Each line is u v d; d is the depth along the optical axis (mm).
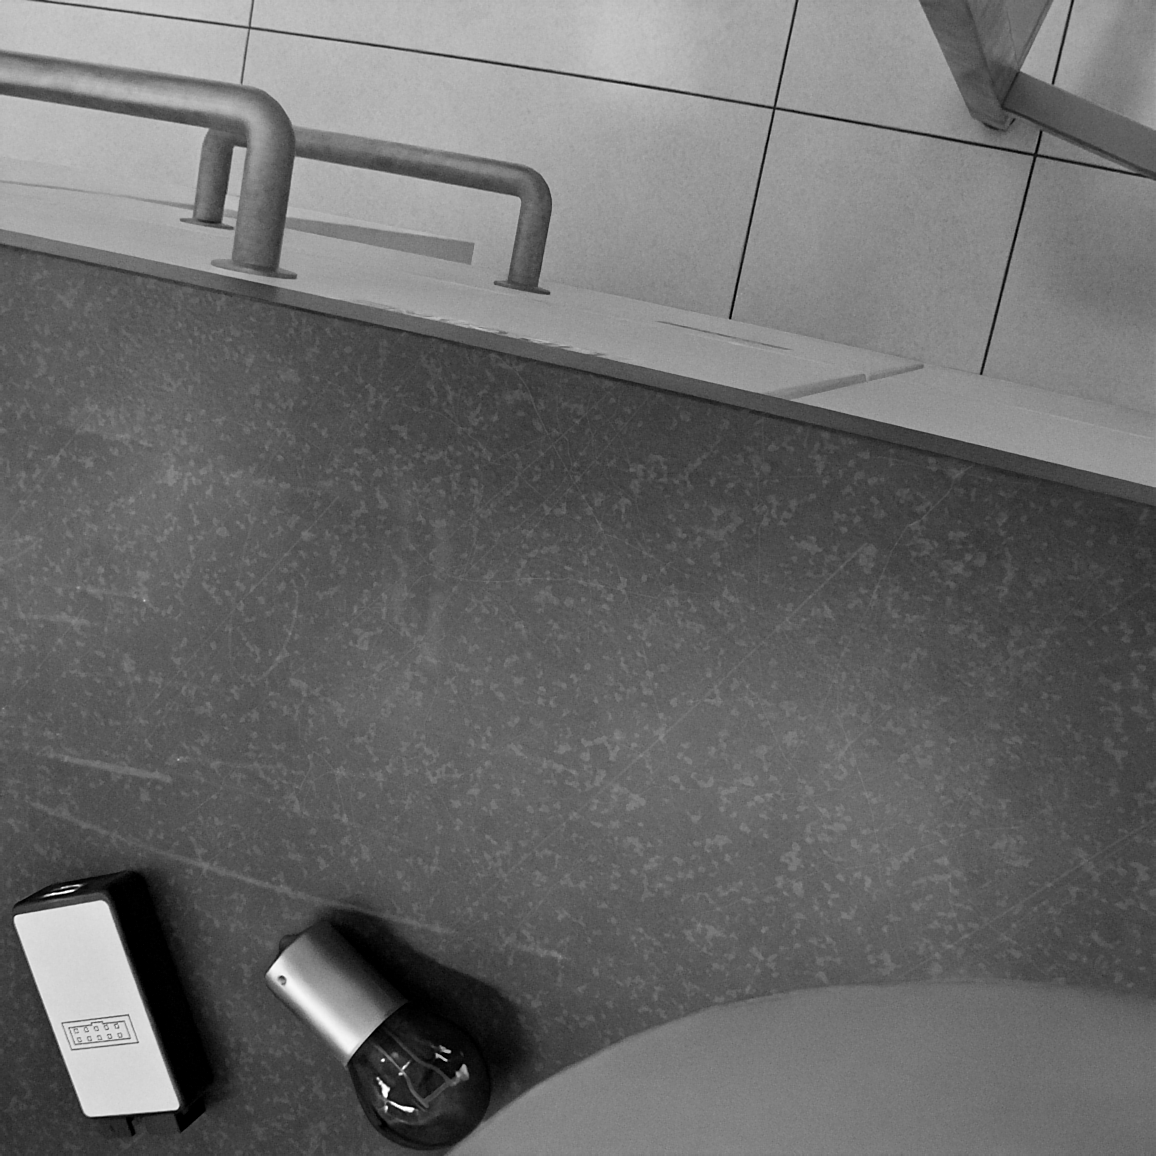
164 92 305
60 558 250
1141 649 190
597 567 215
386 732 234
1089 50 993
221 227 494
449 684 228
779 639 208
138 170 1279
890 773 206
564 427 212
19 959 273
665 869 221
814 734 209
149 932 255
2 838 268
